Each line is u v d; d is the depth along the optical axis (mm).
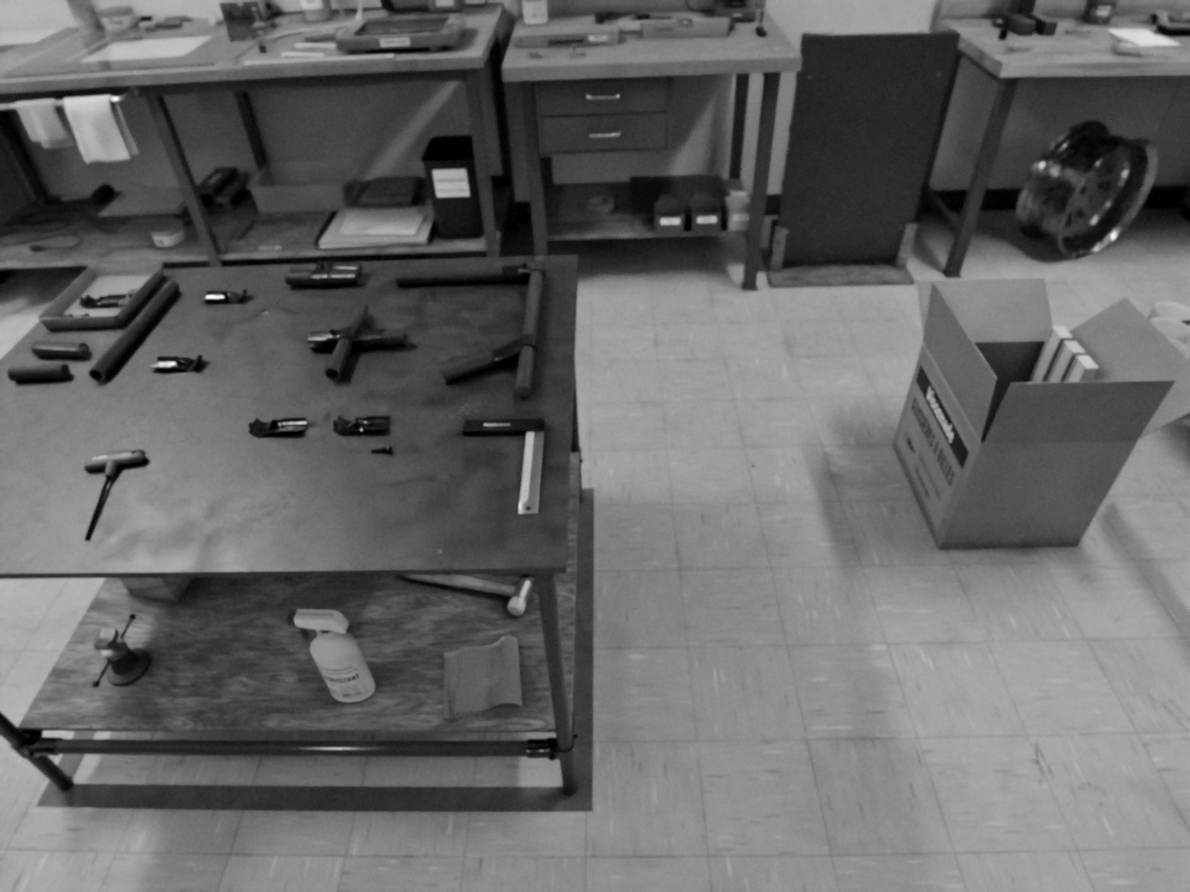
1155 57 2402
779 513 2050
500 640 1518
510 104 3119
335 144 3235
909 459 2105
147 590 1644
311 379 1349
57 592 1938
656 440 2294
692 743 1572
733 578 1891
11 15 2902
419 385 1322
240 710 1448
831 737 1569
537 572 1011
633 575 1911
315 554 1038
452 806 1493
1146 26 2697
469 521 1074
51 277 3262
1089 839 1393
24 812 1508
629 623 1803
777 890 1355
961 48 2666
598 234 2856
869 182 2773
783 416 2355
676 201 2883
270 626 1594
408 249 2789
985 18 2833
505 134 3122
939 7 2830
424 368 1360
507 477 1139
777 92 2451
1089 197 3136
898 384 2454
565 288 1553
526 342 1349
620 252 3207
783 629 1773
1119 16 2814
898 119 2620
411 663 1514
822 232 2909
